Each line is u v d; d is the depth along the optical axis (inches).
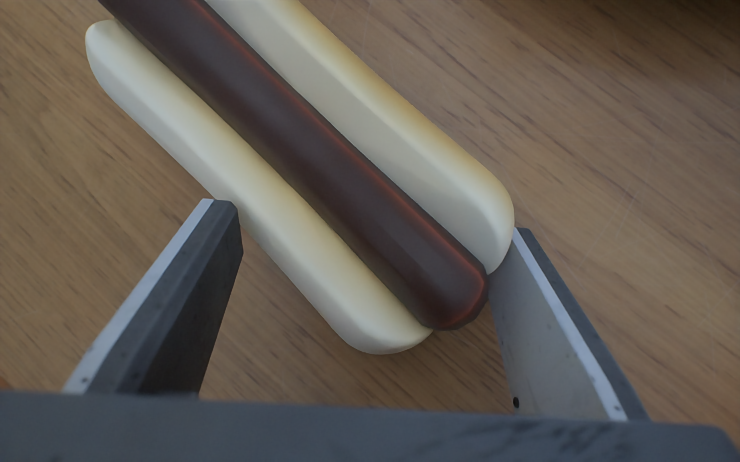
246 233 5.78
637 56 5.12
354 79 4.00
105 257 6.07
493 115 5.35
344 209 3.95
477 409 5.29
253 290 5.74
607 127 5.15
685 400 4.95
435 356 5.38
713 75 5.00
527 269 3.58
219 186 4.21
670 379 4.98
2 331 6.28
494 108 5.35
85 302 6.10
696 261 4.97
